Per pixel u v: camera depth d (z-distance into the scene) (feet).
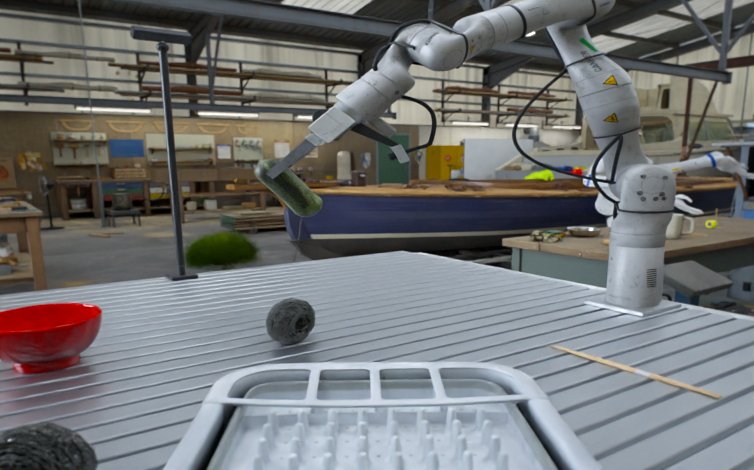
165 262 18.979
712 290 5.560
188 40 4.335
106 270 17.643
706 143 35.377
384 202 14.205
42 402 2.233
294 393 1.975
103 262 19.073
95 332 2.634
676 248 7.317
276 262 18.812
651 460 1.768
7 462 1.457
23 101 30.465
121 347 2.893
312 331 3.140
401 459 1.453
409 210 14.332
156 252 21.117
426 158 49.629
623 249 3.465
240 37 40.018
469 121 49.548
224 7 12.673
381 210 14.314
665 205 3.359
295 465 1.448
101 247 22.485
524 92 52.656
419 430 1.716
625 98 3.281
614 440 1.895
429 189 14.588
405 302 3.793
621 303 3.524
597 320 3.339
